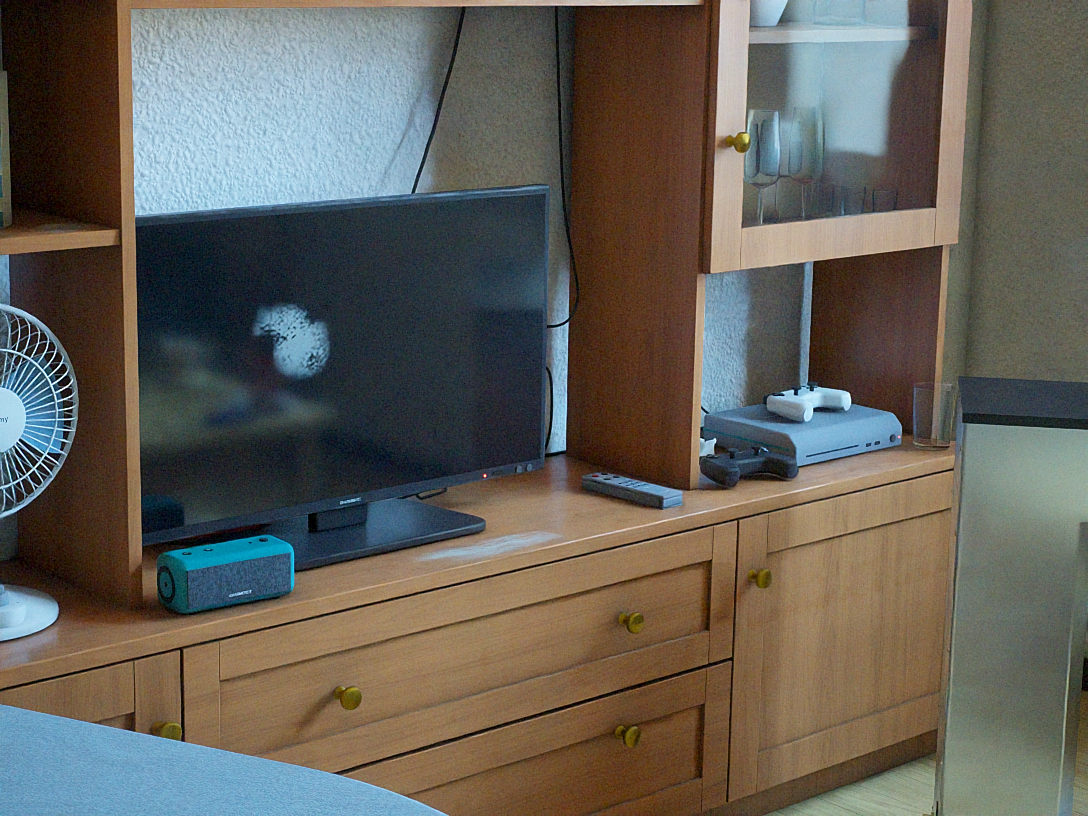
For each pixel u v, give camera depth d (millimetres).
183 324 2777
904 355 3749
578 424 3516
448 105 3295
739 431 3575
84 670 2555
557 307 3518
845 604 3499
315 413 2943
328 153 3161
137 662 2595
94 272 2655
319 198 3164
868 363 3812
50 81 2677
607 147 3383
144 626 2636
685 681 3261
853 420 3605
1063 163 4044
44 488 2638
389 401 3025
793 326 3914
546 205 3160
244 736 2731
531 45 3385
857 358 3830
